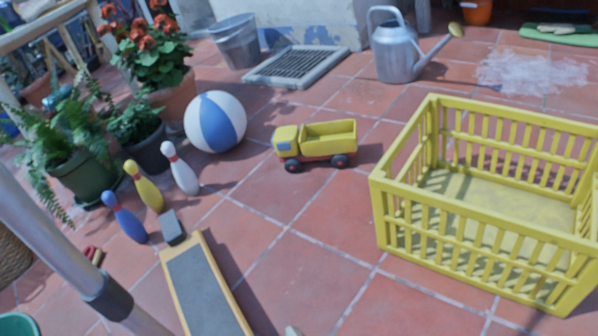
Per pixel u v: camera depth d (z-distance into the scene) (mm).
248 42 1647
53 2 1033
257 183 956
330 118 1123
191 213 929
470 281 537
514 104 918
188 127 1021
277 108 1280
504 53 1187
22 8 1011
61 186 1319
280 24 1726
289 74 1437
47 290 813
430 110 690
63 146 983
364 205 784
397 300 576
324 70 1406
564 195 588
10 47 1200
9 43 947
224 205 918
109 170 1117
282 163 998
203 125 991
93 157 1028
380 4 1546
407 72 1145
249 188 948
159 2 1128
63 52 4285
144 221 956
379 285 612
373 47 1170
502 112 589
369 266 653
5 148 2289
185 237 753
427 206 494
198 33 2678
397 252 633
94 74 3183
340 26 1490
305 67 1459
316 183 890
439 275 588
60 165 1035
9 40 921
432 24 1606
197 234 757
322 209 811
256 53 1723
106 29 1095
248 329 541
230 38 1597
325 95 1262
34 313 750
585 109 803
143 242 870
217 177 1032
